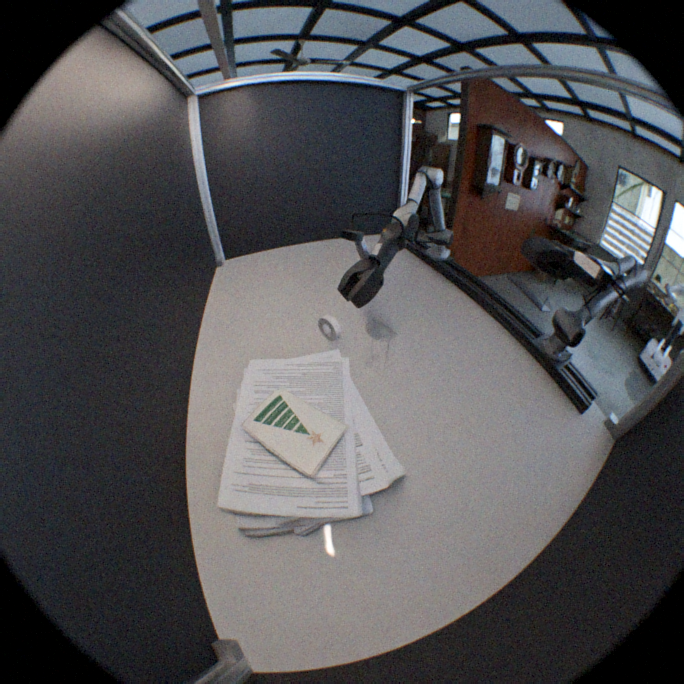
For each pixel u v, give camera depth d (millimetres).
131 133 204
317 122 773
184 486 330
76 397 143
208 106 531
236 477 290
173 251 524
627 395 1117
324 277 911
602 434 358
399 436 442
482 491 340
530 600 109
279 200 1004
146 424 288
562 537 201
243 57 1365
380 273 617
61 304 130
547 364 540
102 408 189
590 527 153
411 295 816
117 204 236
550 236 2407
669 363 858
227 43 830
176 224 544
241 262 1068
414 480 374
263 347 626
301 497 277
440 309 756
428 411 481
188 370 532
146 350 345
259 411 359
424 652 106
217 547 264
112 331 244
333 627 176
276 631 160
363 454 336
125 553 110
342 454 327
